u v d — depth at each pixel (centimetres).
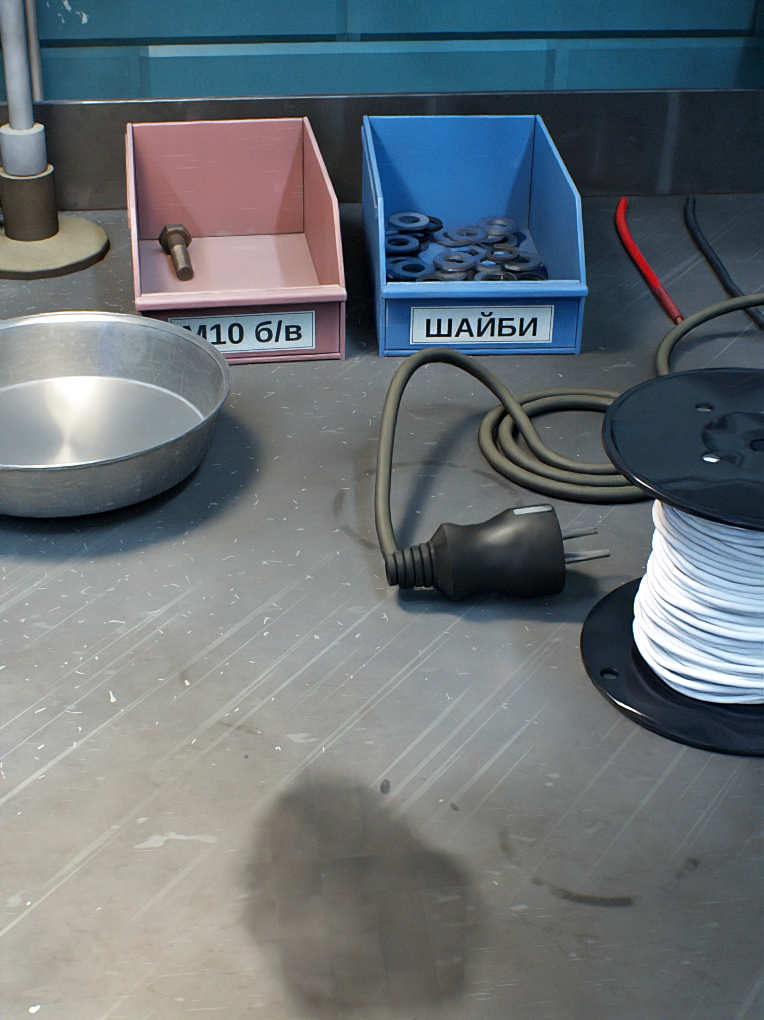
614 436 54.1
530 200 94.2
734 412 55.8
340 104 96.4
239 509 67.6
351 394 77.0
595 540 65.9
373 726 55.2
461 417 75.1
